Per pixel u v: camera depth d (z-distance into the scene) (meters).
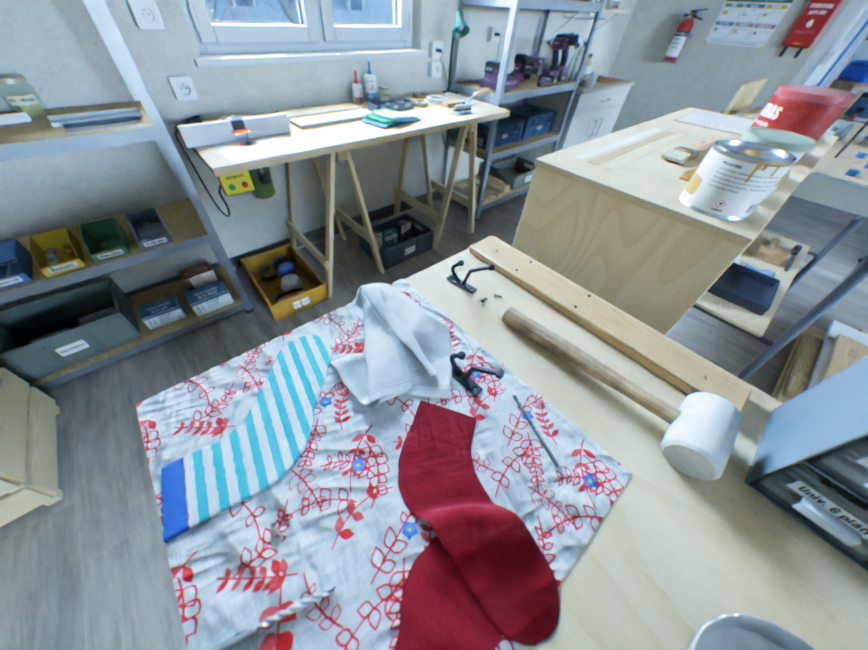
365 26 1.690
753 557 0.322
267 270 1.901
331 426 0.397
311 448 0.377
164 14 1.190
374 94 1.762
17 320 1.347
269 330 1.598
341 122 1.490
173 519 0.319
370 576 0.297
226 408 0.408
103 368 1.400
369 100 1.775
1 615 0.854
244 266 1.767
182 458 0.359
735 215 0.488
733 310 1.381
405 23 1.809
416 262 2.068
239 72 1.419
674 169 0.646
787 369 1.503
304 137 1.328
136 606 0.876
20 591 0.888
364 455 0.374
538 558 0.309
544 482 0.362
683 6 2.727
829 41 2.273
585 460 0.382
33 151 0.920
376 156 2.101
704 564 0.316
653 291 0.593
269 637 0.266
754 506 0.356
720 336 1.715
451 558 0.307
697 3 2.661
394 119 1.464
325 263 1.641
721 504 0.355
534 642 0.270
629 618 0.285
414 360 0.462
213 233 1.349
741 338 1.711
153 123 1.043
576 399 0.442
